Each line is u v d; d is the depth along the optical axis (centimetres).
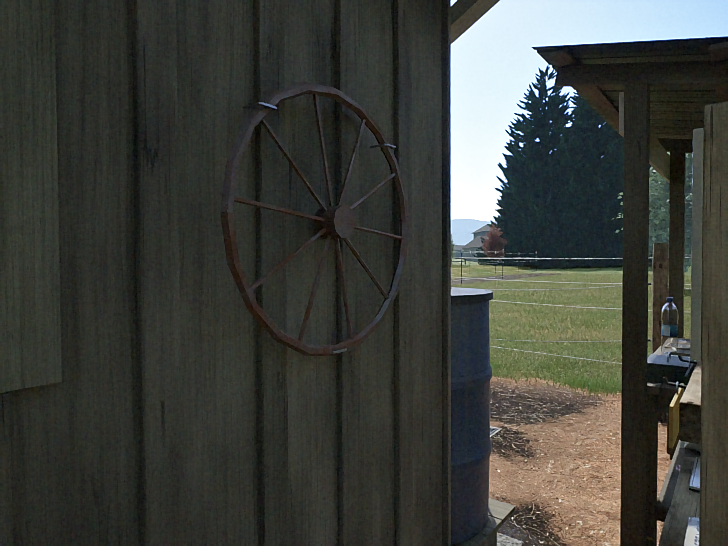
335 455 110.5
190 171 80.8
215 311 84.9
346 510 111.2
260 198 90.6
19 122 60.0
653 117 314.8
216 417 85.3
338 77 108.3
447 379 148.8
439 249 147.3
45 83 62.2
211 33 83.6
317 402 105.6
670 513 148.6
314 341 104.7
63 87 65.6
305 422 102.8
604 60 227.0
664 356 241.8
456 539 173.4
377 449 123.4
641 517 215.2
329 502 109.1
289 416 99.1
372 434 121.7
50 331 63.0
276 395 94.0
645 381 216.3
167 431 76.2
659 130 348.6
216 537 85.6
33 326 61.5
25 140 60.5
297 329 100.6
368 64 118.6
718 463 104.3
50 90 62.7
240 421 89.5
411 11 130.3
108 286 70.5
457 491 172.6
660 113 303.3
